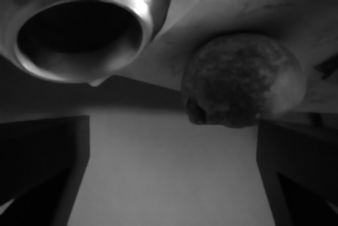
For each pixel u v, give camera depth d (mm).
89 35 329
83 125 141
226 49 483
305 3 500
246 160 997
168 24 486
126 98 864
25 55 287
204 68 484
